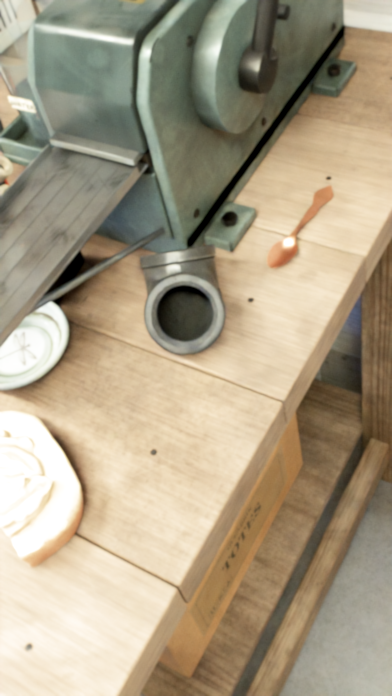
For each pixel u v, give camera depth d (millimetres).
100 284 695
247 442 571
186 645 1097
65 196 598
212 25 581
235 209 704
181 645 1078
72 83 579
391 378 1195
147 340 646
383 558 1388
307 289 648
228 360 619
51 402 626
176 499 553
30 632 514
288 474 1280
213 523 537
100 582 526
